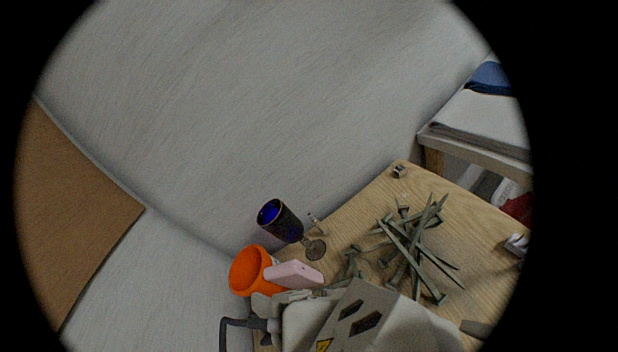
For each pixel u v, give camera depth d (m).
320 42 0.178
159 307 0.166
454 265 0.111
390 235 0.159
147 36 0.130
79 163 0.159
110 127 0.184
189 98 0.197
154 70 0.161
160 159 0.236
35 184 0.079
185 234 0.316
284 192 0.313
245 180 0.286
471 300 0.075
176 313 0.180
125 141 0.204
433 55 0.182
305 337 0.057
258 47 0.175
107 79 0.143
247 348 0.217
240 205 0.312
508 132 0.089
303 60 0.193
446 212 0.157
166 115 0.202
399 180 0.257
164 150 0.230
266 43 0.173
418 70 0.204
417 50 0.180
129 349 0.092
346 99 0.233
